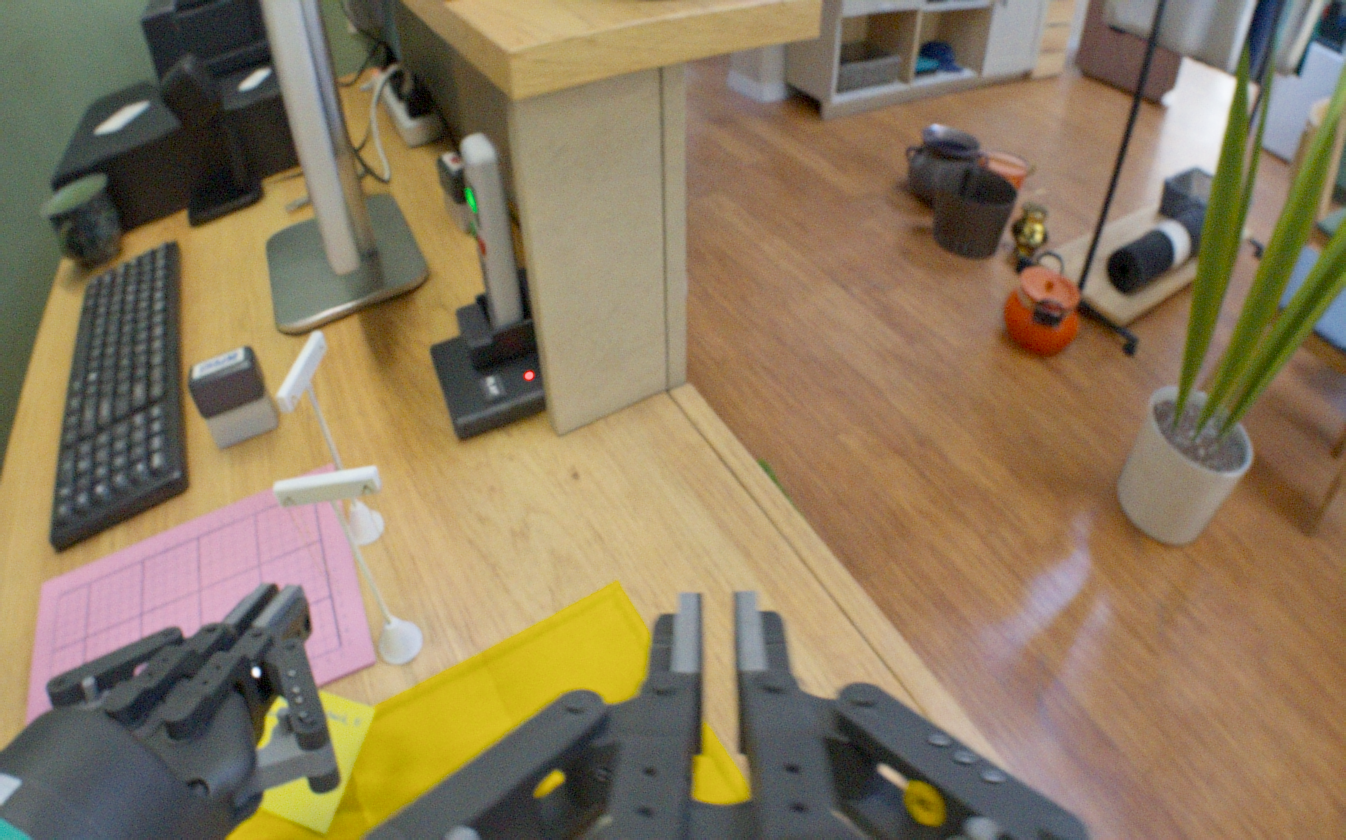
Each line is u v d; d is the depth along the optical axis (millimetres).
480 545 490
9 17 844
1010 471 1572
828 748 139
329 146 460
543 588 467
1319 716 1089
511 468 540
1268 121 3039
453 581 469
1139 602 1312
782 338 1909
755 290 2064
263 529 492
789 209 2402
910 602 1343
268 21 392
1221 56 1416
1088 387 1773
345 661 421
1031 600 1333
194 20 883
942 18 3311
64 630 420
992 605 1330
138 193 824
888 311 1996
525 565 479
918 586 1368
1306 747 1051
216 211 839
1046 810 107
